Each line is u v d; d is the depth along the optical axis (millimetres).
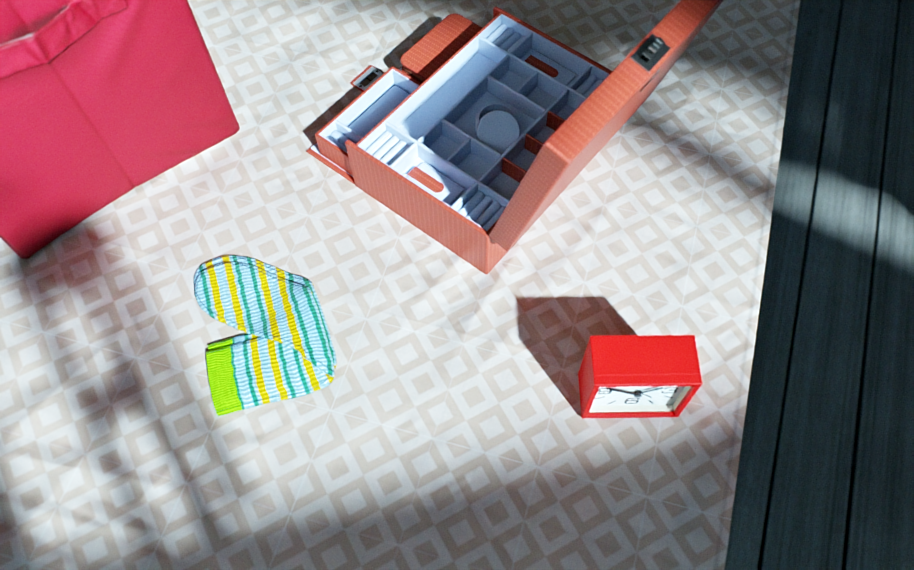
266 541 690
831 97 1970
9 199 749
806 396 1604
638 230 840
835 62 2025
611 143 894
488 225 765
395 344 778
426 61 893
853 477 1534
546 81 848
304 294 777
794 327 1690
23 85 679
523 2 997
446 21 922
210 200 855
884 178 1857
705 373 765
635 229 841
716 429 739
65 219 816
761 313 1690
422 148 799
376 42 964
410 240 833
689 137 899
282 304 781
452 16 926
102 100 744
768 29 978
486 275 814
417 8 991
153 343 777
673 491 712
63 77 701
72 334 781
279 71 941
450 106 851
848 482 1523
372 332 783
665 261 823
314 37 967
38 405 746
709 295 805
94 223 841
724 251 829
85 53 697
